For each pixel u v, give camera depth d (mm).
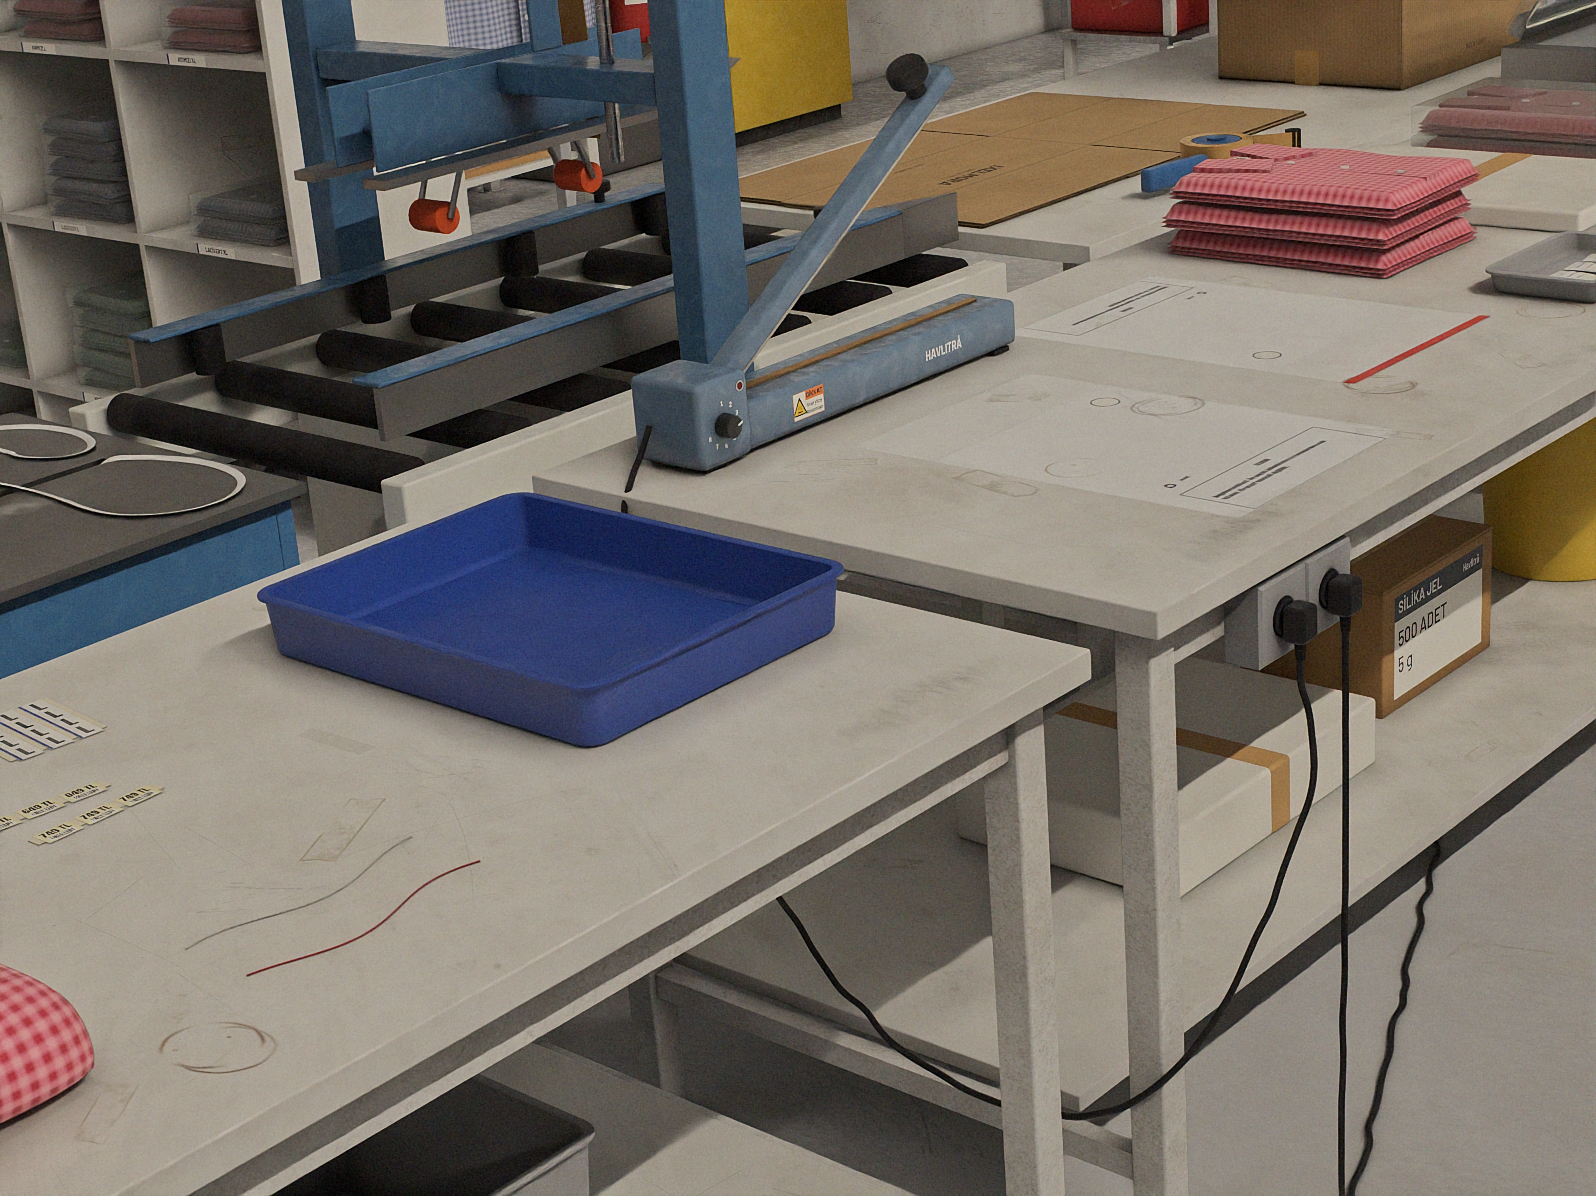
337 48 3455
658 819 1984
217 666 2353
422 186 3285
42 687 2336
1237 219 3429
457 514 2516
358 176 3569
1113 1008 2819
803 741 2101
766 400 2822
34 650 2716
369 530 3463
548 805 2022
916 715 2133
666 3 3021
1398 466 2629
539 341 3117
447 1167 2454
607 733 2117
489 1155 2404
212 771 2132
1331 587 2514
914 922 3036
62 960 1840
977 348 3086
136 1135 1614
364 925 1856
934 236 3646
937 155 4225
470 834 1984
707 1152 2614
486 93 3246
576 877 1902
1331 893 3026
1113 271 3461
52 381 5707
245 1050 1703
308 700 2261
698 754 2092
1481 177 3682
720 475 2766
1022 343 3163
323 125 3509
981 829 3200
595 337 3185
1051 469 2702
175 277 5358
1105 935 2973
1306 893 3031
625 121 3372
